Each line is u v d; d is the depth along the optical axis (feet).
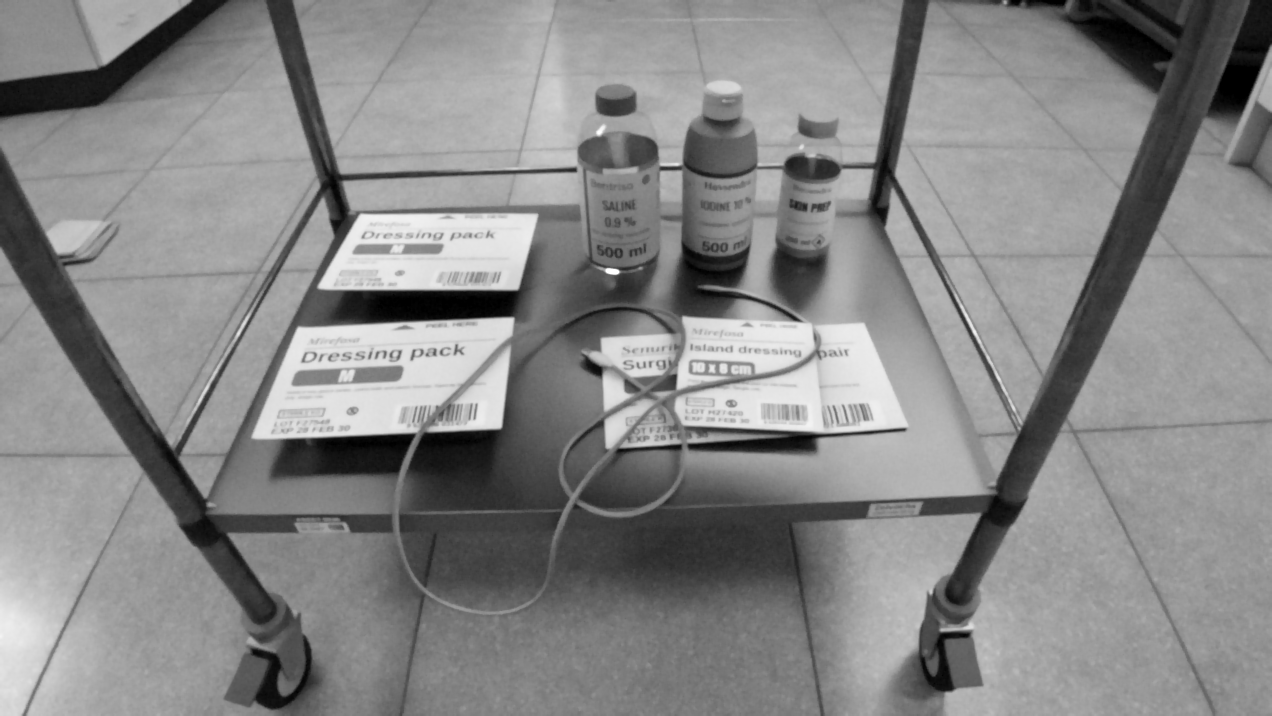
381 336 2.108
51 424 3.126
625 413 2.003
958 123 5.306
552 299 2.385
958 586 2.078
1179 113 1.131
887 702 2.275
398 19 7.039
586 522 1.822
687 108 5.431
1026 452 1.690
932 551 2.684
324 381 1.973
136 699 2.236
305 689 2.295
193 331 3.600
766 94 5.625
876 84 5.806
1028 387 3.306
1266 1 5.048
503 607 2.528
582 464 1.892
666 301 2.377
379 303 2.374
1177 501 2.822
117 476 2.917
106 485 2.881
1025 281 3.894
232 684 2.040
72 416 3.164
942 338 3.553
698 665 2.376
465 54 6.284
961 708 2.252
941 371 2.140
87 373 1.409
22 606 2.455
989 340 3.543
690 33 6.624
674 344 2.206
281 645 2.116
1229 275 3.963
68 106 5.743
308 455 1.908
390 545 2.706
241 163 4.907
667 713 2.261
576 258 2.550
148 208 4.494
